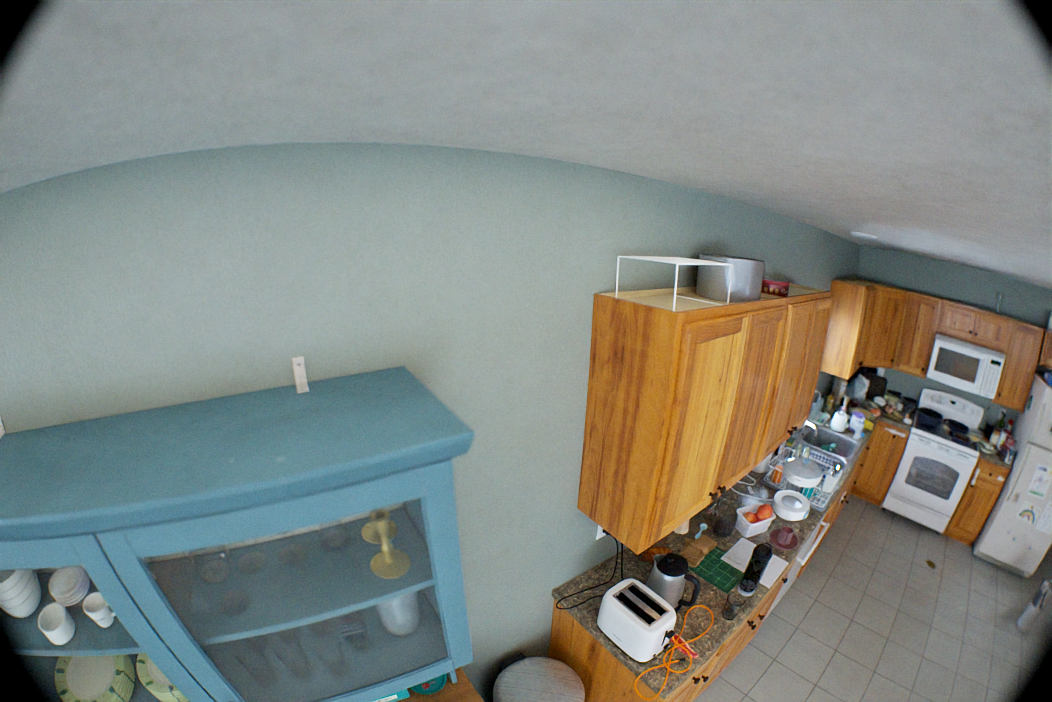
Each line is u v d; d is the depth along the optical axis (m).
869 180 0.637
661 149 0.765
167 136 0.409
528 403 1.137
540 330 1.098
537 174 0.971
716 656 1.258
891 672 1.279
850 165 0.571
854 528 2.669
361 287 0.800
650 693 1.039
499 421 1.094
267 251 0.668
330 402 0.682
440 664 0.750
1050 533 1.118
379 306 0.833
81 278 0.438
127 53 0.165
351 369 0.828
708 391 1.097
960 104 0.197
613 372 1.154
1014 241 0.630
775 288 1.483
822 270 2.477
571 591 1.442
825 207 1.214
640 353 1.058
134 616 0.342
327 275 0.751
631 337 1.077
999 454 1.851
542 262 1.047
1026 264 0.918
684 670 1.036
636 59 0.341
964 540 2.020
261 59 0.277
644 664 1.087
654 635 1.047
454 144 0.802
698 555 1.584
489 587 1.246
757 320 1.179
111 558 0.322
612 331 1.135
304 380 0.771
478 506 1.126
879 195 0.753
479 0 0.239
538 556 1.345
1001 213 0.454
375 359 0.855
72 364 0.449
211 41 0.211
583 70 0.385
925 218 0.851
